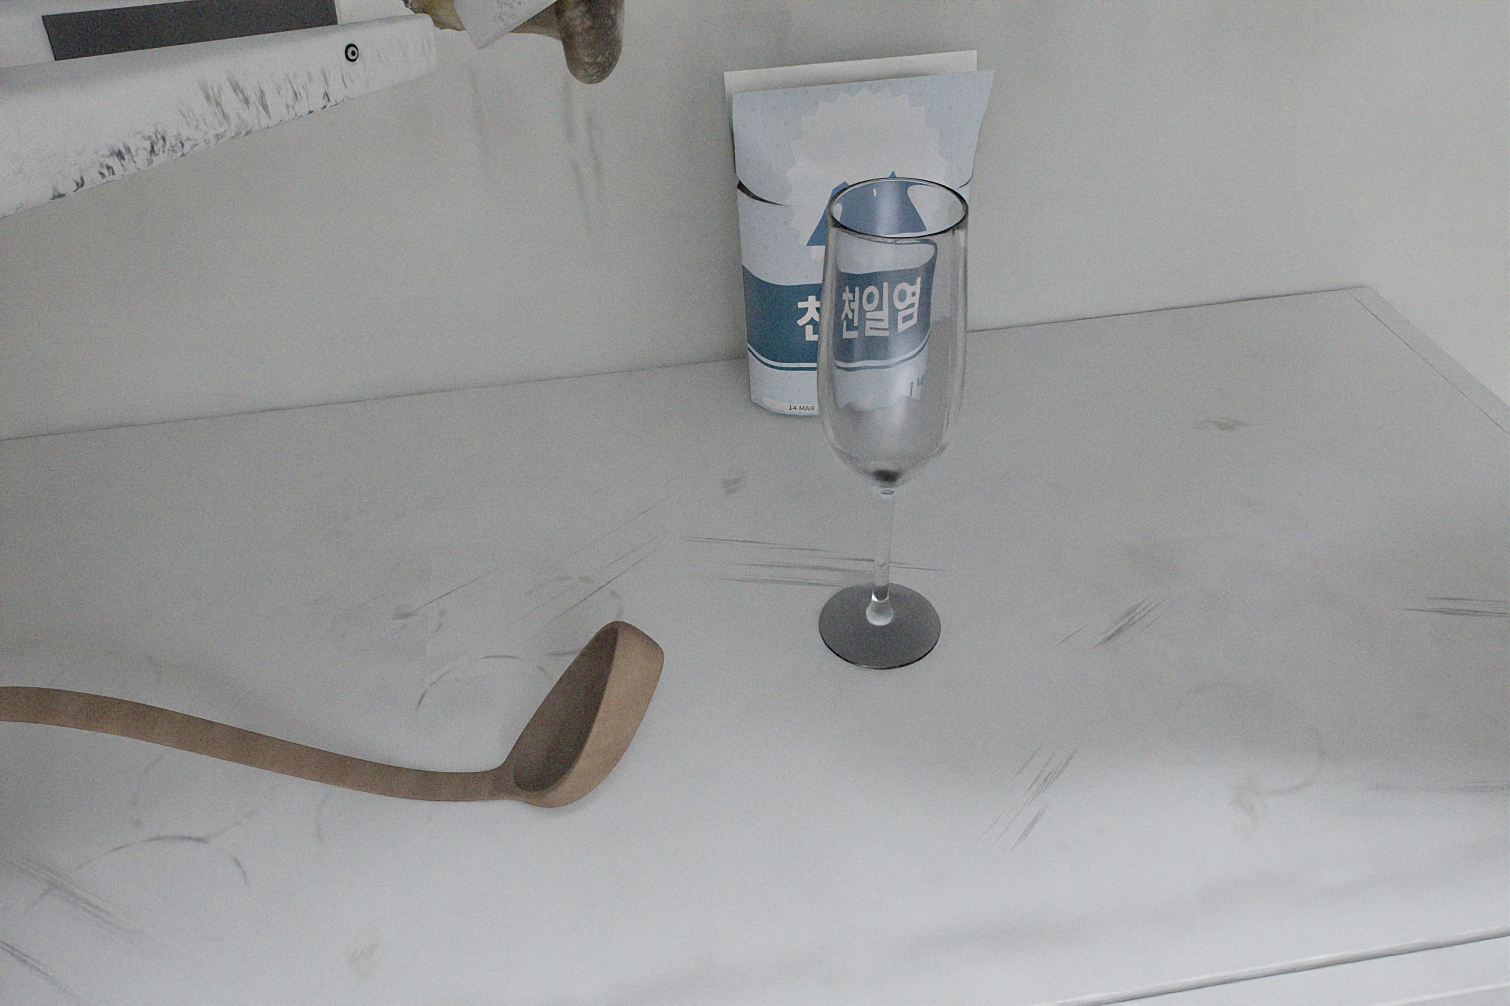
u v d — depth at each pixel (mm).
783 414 731
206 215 674
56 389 723
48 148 208
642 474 689
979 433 711
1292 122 750
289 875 489
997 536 638
